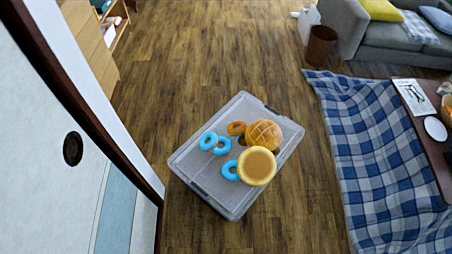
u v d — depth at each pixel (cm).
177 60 183.3
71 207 45.7
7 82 29.1
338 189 123.4
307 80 168.4
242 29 208.5
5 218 27.2
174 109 155.2
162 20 219.1
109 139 62.2
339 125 144.7
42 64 36.7
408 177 102.9
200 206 119.0
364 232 105.2
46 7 34.3
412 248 96.7
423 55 158.5
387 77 177.1
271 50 191.2
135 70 177.4
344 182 122.5
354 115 145.4
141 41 199.4
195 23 214.5
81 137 51.9
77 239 46.2
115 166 70.6
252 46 193.8
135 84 168.6
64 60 41.8
